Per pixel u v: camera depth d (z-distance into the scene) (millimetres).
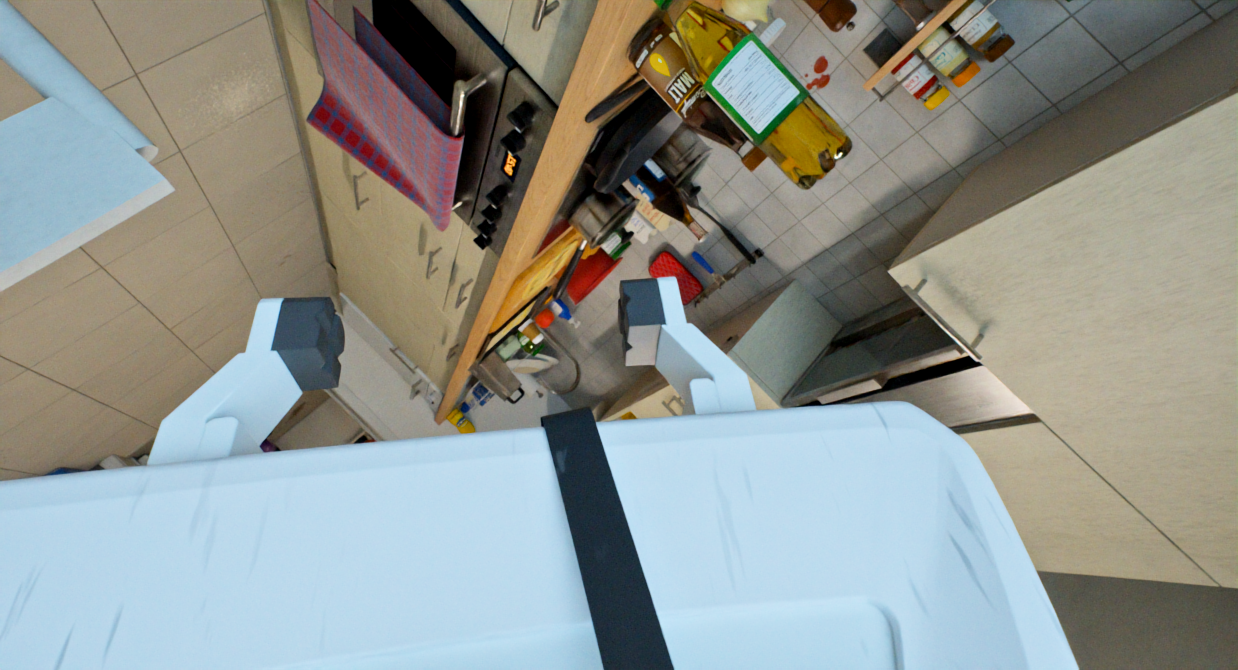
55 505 128
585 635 120
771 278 1977
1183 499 1159
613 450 137
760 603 122
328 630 117
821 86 1456
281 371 163
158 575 121
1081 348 1083
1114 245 948
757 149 932
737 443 139
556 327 3376
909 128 1391
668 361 174
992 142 1306
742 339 1801
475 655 118
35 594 120
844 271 1764
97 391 2779
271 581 121
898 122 1397
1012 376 1203
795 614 124
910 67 1252
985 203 1104
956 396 1351
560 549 125
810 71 1452
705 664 118
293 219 2784
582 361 3445
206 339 3093
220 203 2336
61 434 2862
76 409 2779
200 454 142
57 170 474
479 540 126
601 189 1078
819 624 123
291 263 3096
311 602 119
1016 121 1256
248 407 157
